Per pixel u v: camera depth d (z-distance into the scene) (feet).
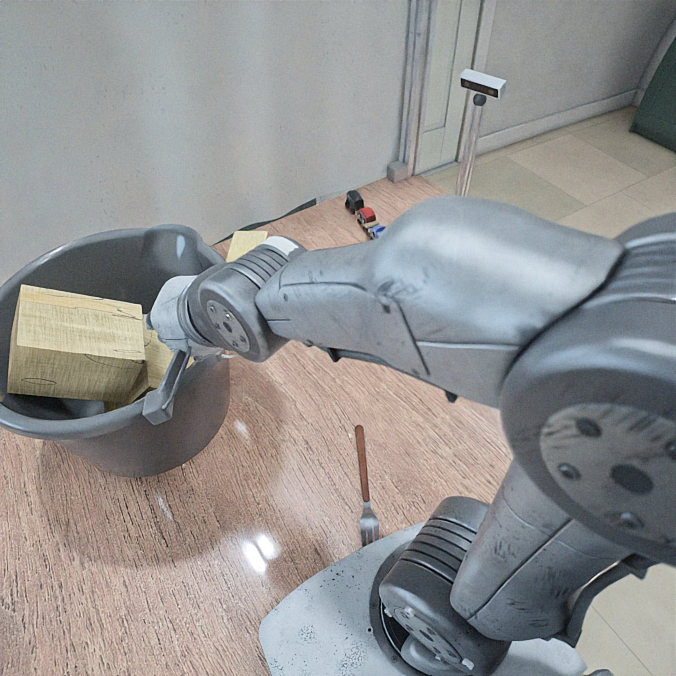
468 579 0.887
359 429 2.389
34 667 1.774
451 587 1.076
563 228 0.508
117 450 1.882
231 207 3.414
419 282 0.524
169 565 2.013
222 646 1.803
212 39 2.607
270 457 2.347
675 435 0.354
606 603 3.987
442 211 0.553
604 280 0.439
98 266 2.329
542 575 0.737
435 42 6.951
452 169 8.757
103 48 2.341
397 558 1.594
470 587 0.890
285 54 2.895
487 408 2.520
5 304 2.023
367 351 0.720
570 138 9.594
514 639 0.921
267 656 1.419
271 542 2.079
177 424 1.944
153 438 1.908
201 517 2.154
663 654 3.780
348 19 2.993
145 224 3.136
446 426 2.451
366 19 3.057
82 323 1.924
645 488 0.407
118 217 2.963
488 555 0.822
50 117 2.361
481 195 8.181
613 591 4.048
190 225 3.276
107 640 1.811
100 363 1.908
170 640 1.814
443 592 1.071
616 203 8.030
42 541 2.067
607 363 0.367
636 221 7.688
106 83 2.454
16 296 2.075
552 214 7.799
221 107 2.907
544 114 9.413
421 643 1.279
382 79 3.435
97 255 2.296
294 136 3.336
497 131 8.991
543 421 0.454
